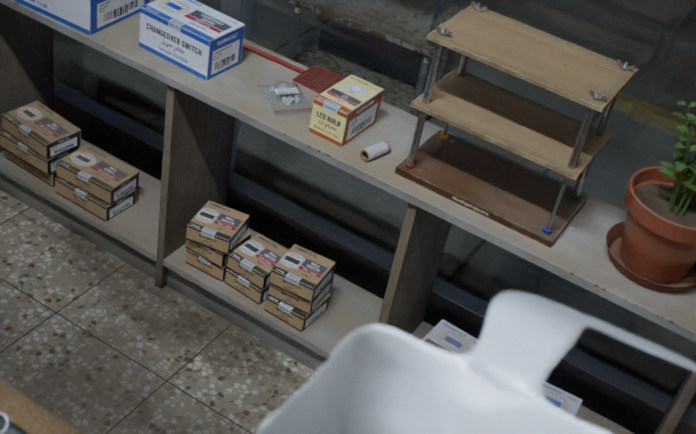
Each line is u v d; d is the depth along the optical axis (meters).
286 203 2.324
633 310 1.553
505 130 1.613
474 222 1.648
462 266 2.437
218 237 2.047
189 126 1.989
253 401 1.984
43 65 2.348
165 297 2.181
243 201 2.343
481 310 2.133
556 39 1.623
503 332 0.475
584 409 1.990
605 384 2.025
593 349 2.272
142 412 1.917
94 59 2.934
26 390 1.914
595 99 1.475
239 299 2.082
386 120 1.861
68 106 2.522
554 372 2.082
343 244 2.237
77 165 2.219
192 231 2.065
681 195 1.606
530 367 0.462
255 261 2.063
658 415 1.991
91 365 1.991
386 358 0.476
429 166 1.735
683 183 1.521
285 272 1.989
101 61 2.932
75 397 1.920
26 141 2.237
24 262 2.197
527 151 1.572
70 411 1.891
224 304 2.133
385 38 2.774
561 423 0.449
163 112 2.768
